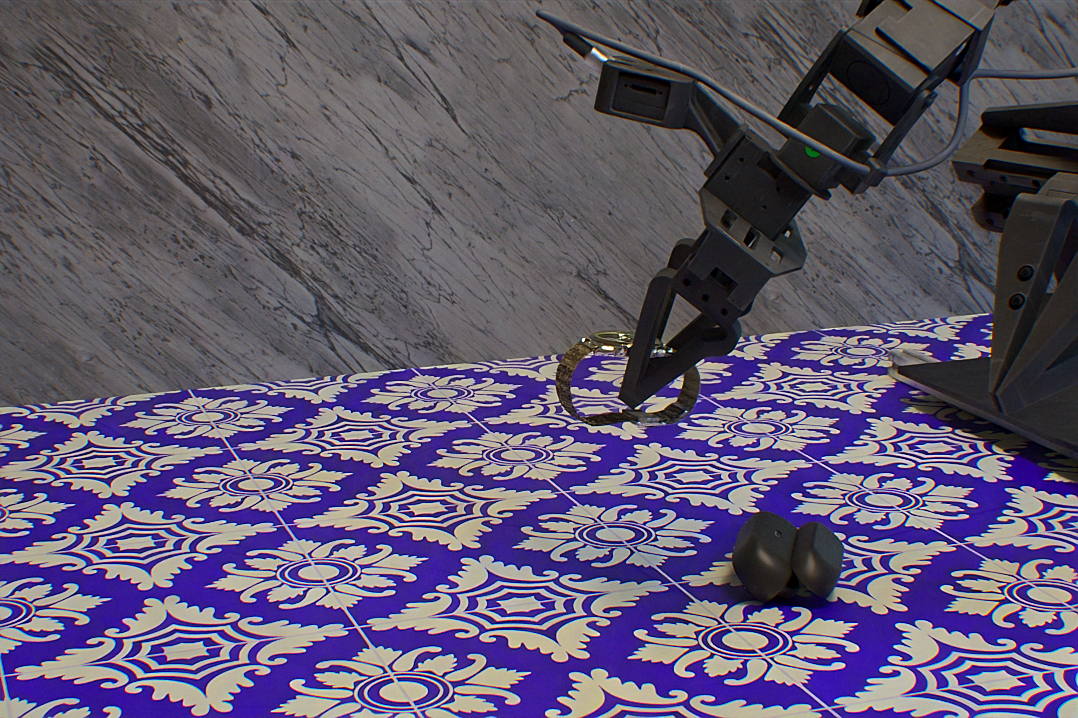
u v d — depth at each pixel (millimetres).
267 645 955
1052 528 1111
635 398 1009
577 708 876
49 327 1411
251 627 979
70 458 1281
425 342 1509
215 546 1102
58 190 1392
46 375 1418
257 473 1241
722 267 936
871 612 986
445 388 1447
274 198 1445
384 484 1214
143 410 1398
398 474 1234
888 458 1252
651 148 1536
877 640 950
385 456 1274
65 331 1415
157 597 1023
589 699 885
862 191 1005
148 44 1390
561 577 1044
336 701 888
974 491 1181
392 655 940
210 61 1407
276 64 1424
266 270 1455
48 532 1131
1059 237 672
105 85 1387
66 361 1420
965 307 1664
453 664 928
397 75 1456
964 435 1302
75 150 1390
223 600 1017
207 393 1443
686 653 937
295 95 1433
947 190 1633
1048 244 667
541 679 909
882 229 1621
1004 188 740
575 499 1178
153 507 1175
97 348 1426
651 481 1211
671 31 1520
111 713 878
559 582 1036
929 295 1650
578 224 1530
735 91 1549
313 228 1460
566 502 1172
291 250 1458
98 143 1394
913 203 1625
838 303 1622
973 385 1327
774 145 1571
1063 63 1644
